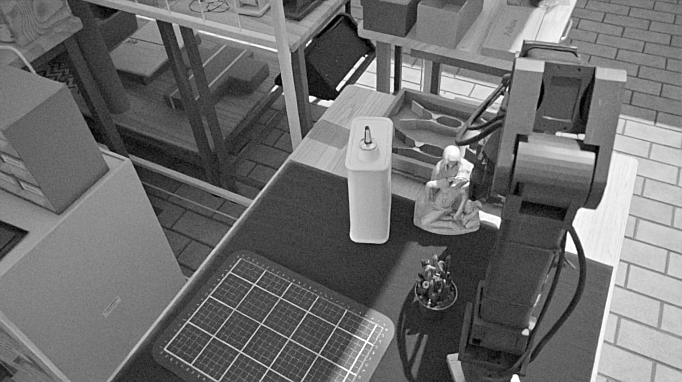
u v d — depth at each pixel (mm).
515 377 715
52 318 1094
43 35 1330
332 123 1121
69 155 1035
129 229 1218
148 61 2177
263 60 2233
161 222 1884
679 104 2171
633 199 1844
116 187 1143
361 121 851
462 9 1150
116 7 1336
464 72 2397
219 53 2182
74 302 1134
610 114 432
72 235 1075
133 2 1319
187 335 798
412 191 978
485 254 873
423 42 1225
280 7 1104
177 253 1785
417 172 977
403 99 1113
